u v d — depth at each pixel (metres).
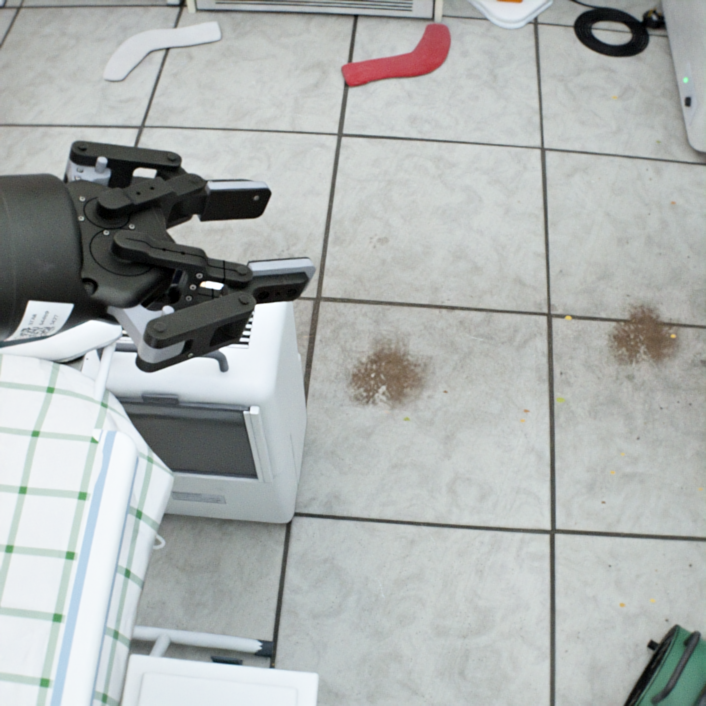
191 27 2.324
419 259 1.959
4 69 2.273
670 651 1.296
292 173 2.078
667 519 1.667
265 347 1.287
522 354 1.843
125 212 0.450
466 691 1.509
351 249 1.972
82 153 0.468
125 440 0.761
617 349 1.849
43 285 0.399
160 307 0.460
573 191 2.062
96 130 2.154
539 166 2.098
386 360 1.831
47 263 0.396
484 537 1.650
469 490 1.695
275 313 1.318
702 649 1.314
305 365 1.828
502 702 1.500
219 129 2.153
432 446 1.740
